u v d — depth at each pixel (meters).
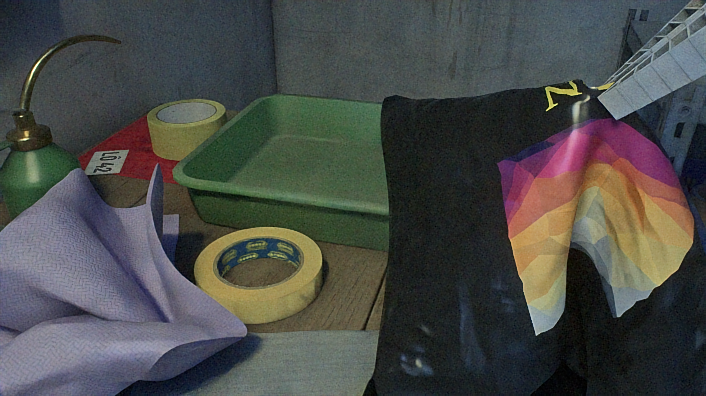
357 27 1.348
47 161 0.572
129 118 0.918
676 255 0.325
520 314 0.334
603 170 0.344
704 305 0.336
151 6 0.935
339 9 1.339
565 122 0.321
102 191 0.693
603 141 0.329
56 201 0.442
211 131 0.761
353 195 0.677
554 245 0.323
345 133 0.805
